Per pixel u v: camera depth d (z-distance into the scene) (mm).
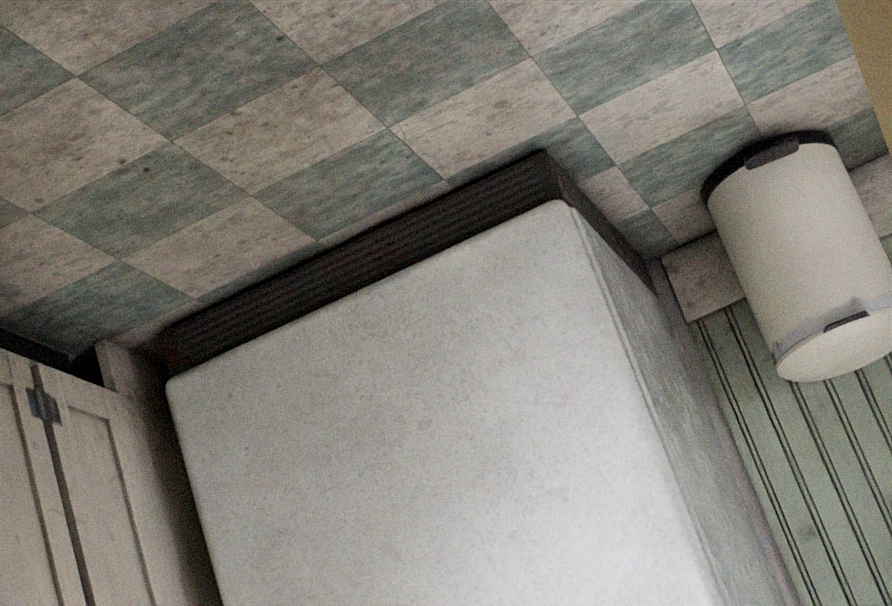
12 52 1890
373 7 2040
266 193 2394
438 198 2589
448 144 2433
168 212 2353
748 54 2474
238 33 1999
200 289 2617
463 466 2389
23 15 1834
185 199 2334
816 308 2671
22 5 1817
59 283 2447
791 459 2928
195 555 2638
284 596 2439
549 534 2315
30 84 1959
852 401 2916
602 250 2592
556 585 2292
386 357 2481
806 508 2896
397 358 2474
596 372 2352
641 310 2715
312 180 2402
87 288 2490
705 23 2344
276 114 2200
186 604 2537
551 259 2424
